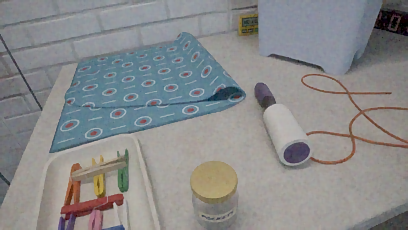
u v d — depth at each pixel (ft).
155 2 2.571
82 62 2.542
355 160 1.170
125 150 1.314
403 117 1.395
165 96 1.769
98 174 1.183
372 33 2.580
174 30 2.797
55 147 1.434
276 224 0.949
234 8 2.854
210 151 1.321
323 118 1.460
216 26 2.917
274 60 2.190
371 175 1.087
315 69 1.986
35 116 2.871
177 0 2.618
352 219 0.928
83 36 2.553
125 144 1.365
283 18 1.936
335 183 1.075
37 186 1.214
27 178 1.266
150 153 1.349
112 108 1.726
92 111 1.714
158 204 1.076
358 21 1.583
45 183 1.116
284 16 1.920
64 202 1.063
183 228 0.973
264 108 1.599
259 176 1.153
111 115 1.654
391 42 2.338
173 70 2.110
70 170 1.273
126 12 2.536
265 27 2.103
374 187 1.034
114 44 2.686
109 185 1.170
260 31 2.166
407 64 1.934
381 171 1.099
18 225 1.034
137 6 2.535
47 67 2.616
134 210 1.045
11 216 1.075
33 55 2.490
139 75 2.102
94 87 1.996
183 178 1.186
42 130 1.620
